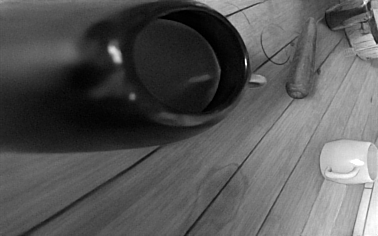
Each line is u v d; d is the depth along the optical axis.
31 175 0.150
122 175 0.166
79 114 0.124
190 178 0.192
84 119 0.126
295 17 0.378
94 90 0.121
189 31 0.203
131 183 0.168
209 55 0.217
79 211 0.158
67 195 0.155
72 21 0.126
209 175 0.205
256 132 0.263
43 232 0.153
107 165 0.162
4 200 0.148
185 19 0.195
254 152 0.255
